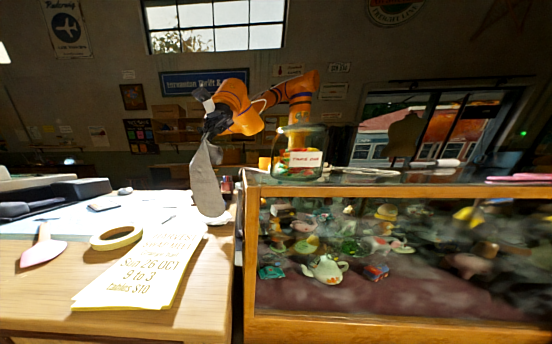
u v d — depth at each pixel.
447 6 1.730
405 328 0.472
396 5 1.743
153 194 0.840
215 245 0.347
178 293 0.225
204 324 0.183
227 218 0.451
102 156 2.627
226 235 0.391
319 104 2.153
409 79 1.990
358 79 2.023
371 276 0.624
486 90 2.050
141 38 2.003
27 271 0.273
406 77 1.985
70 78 2.222
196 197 0.403
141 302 0.202
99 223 0.469
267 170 0.796
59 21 1.984
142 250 0.316
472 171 0.737
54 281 0.250
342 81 2.041
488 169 0.729
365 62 1.954
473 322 0.481
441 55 1.885
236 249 1.223
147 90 2.219
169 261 0.282
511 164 0.644
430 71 1.948
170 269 0.262
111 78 2.191
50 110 2.402
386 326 0.474
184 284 0.241
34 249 0.322
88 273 0.266
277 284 0.619
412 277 0.647
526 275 0.651
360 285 0.610
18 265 0.288
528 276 0.646
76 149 2.610
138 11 1.907
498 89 2.034
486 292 0.573
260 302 0.543
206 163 0.371
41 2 1.925
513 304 0.526
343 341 0.515
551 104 1.996
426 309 0.512
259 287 0.605
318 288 0.598
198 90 0.347
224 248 0.335
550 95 1.963
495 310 0.507
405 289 0.589
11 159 2.752
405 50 1.889
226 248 0.335
